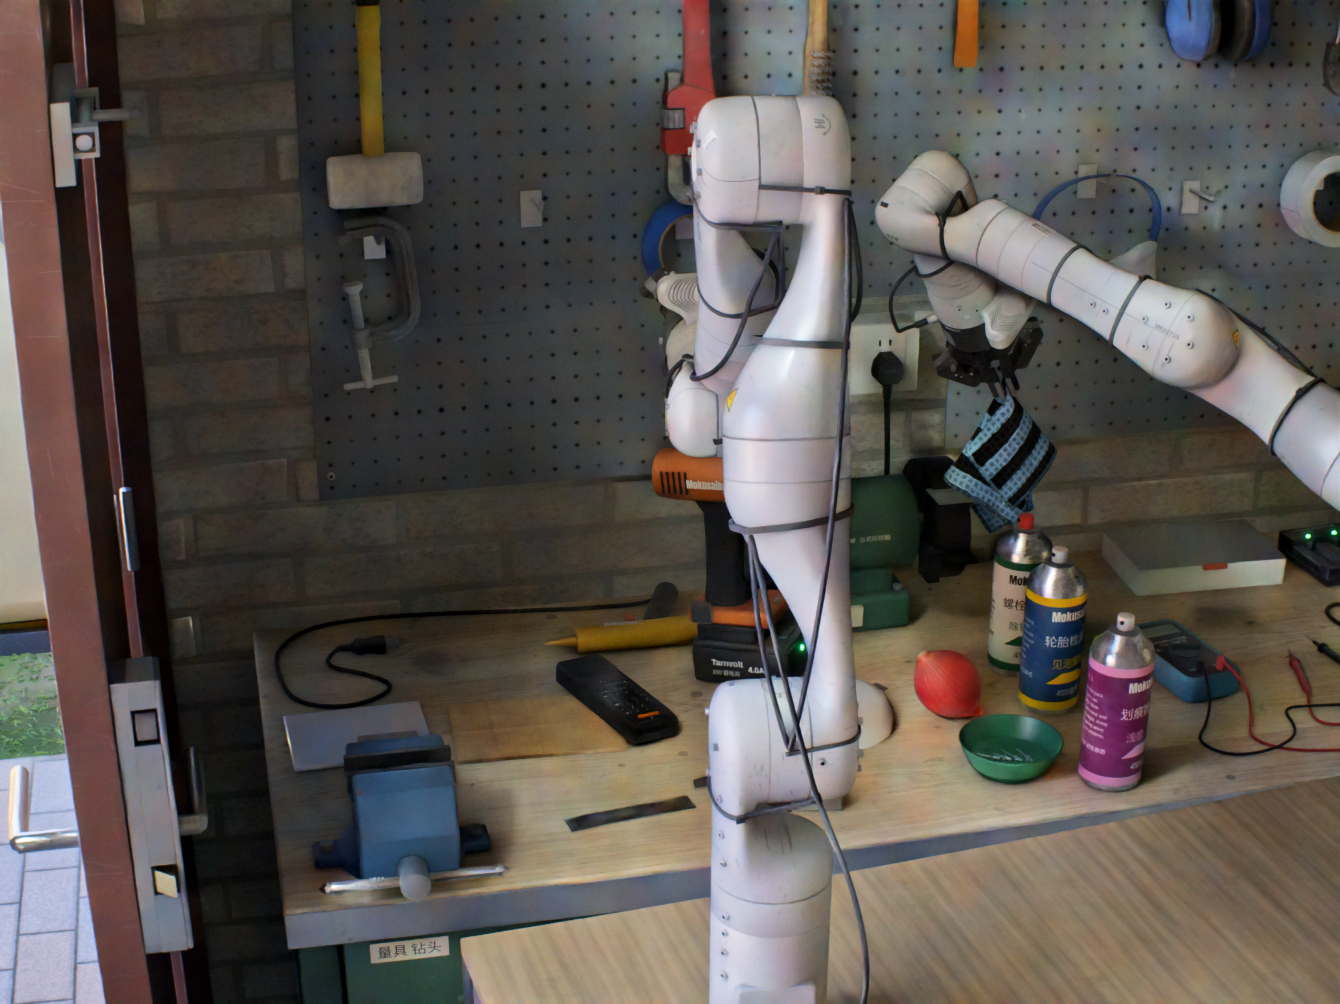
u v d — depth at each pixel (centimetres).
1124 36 237.9
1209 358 185.2
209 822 251.3
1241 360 190.3
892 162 237.3
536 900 192.0
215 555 238.7
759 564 143.2
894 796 206.5
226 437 233.6
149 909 162.8
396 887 190.7
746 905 151.4
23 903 338.1
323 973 193.5
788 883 150.2
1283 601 249.0
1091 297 191.2
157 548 236.4
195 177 221.9
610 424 241.4
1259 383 188.4
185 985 259.0
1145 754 213.9
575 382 238.5
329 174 216.2
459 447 238.2
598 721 220.4
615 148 229.2
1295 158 249.0
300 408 234.5
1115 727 203.9
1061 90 238.6
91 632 152.7
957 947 174.7
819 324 143.4
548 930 177.4
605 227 232.4
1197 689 223.5
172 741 245.8
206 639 242.3
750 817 147.5
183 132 219.6
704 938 176.3
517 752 214.0
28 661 422.8
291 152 223.3
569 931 177.2
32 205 139.9
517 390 237.3
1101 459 261.1
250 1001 262.7
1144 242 248.5
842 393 141.7
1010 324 213.0
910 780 209.4
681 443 169.5
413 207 226.5
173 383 229.9
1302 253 254.1
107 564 183.1
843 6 229.0
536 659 235.0
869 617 240.8
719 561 225.3
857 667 233.2
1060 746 209.3
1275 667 232.4
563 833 199.9
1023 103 238.2
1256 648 237.0
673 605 244.6
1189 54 233.9
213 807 250.8
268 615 243.1
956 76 235.1
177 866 162.1
